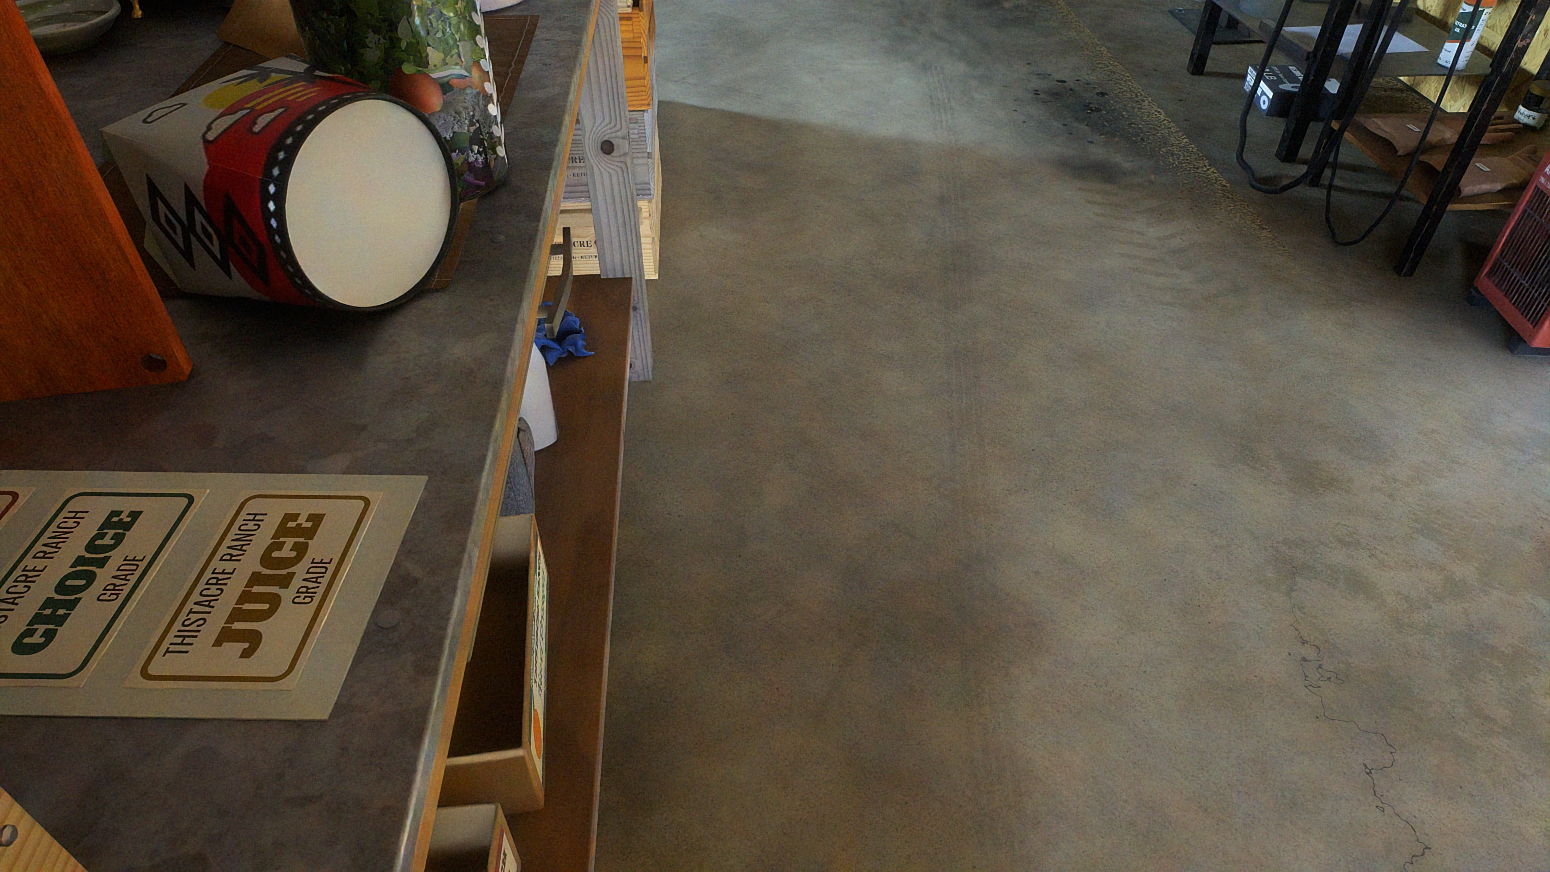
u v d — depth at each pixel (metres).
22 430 0.406
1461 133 1.919
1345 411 1.766
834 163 2.510
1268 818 1.180
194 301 0.479
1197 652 1.364
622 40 1.766
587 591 1.149
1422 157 2.119
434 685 0.313
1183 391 1.807
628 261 1.650
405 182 0.463
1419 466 1.656
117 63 0.714
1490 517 1.566
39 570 0.346
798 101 2.810
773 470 1.639
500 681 1.049
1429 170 2.114
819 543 1.514
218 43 0.746
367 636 0.327
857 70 2.993
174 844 0.273
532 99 0.669
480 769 0.881
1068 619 1.406
